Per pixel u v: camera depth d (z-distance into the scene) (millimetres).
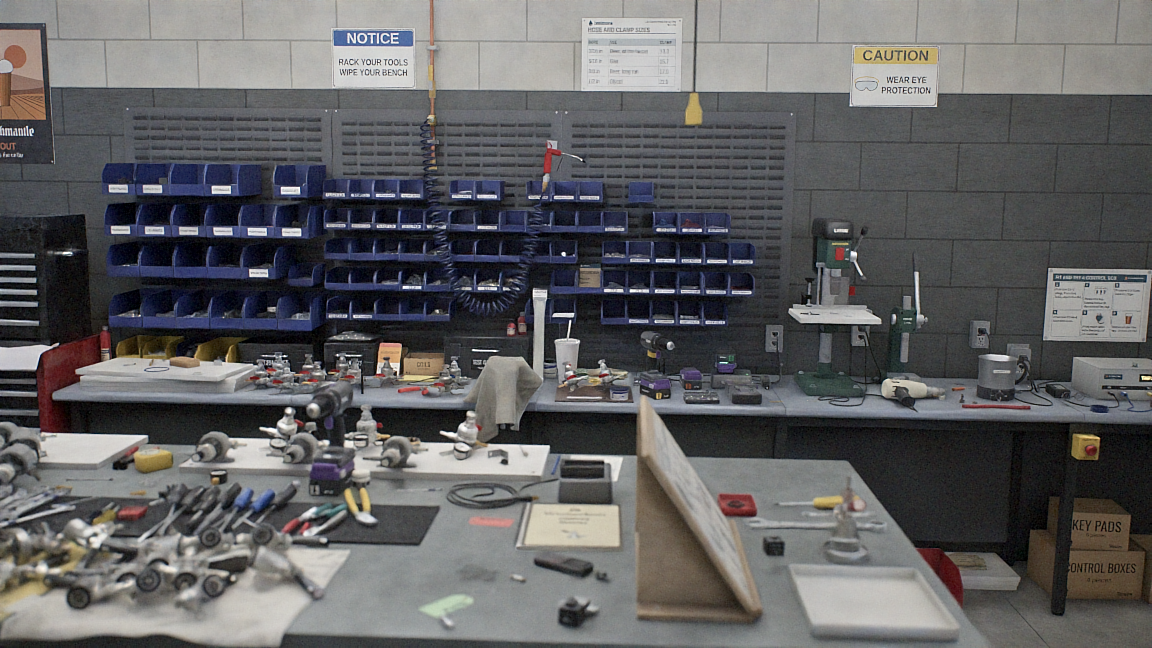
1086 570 4136
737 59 4312
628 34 4316
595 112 4359
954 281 4400
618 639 1687
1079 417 3808
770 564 2021
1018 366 4298
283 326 4267
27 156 4514
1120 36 4225
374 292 4517
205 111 4439
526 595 1859
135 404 4055
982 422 3902
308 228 4203
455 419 4061
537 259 4265
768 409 3861
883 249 4396
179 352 4428
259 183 4439
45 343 4054
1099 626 3899
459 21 4345
